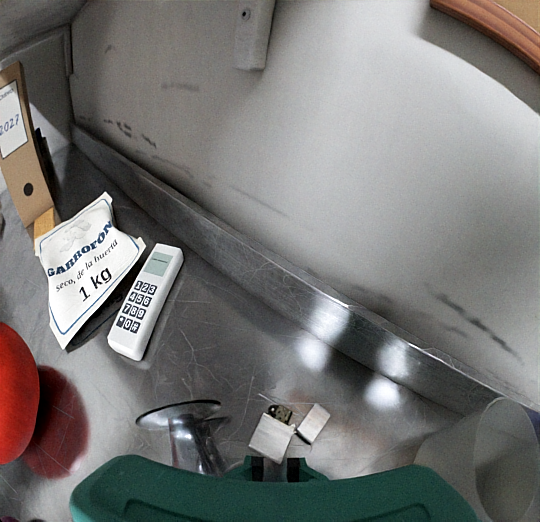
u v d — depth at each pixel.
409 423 0.238
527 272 0.152
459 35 0.095
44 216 0.262
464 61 0.104
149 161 0.328
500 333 0.197
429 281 0.211
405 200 0.182
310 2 0.121
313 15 0.127
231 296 0.301
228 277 0.320
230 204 0.285
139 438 0.154
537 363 0.185
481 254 0.170
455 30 0.094
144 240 0.318
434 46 0.108
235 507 0.070
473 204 0.154
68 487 0.074
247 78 0.180
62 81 0.335
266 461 0.184
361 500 0.082
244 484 0.089
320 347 0.285
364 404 0.247
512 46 0.072
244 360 0.250
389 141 0.162
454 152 0.142
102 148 0.344
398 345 0.231
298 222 0.249
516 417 0.204
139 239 0.280
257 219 0.276
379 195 0.191
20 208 0.201
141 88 0.242
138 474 0.066
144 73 0.223
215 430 0.191
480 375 0.210
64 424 0.115
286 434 0.197
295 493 0.088
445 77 0.117
